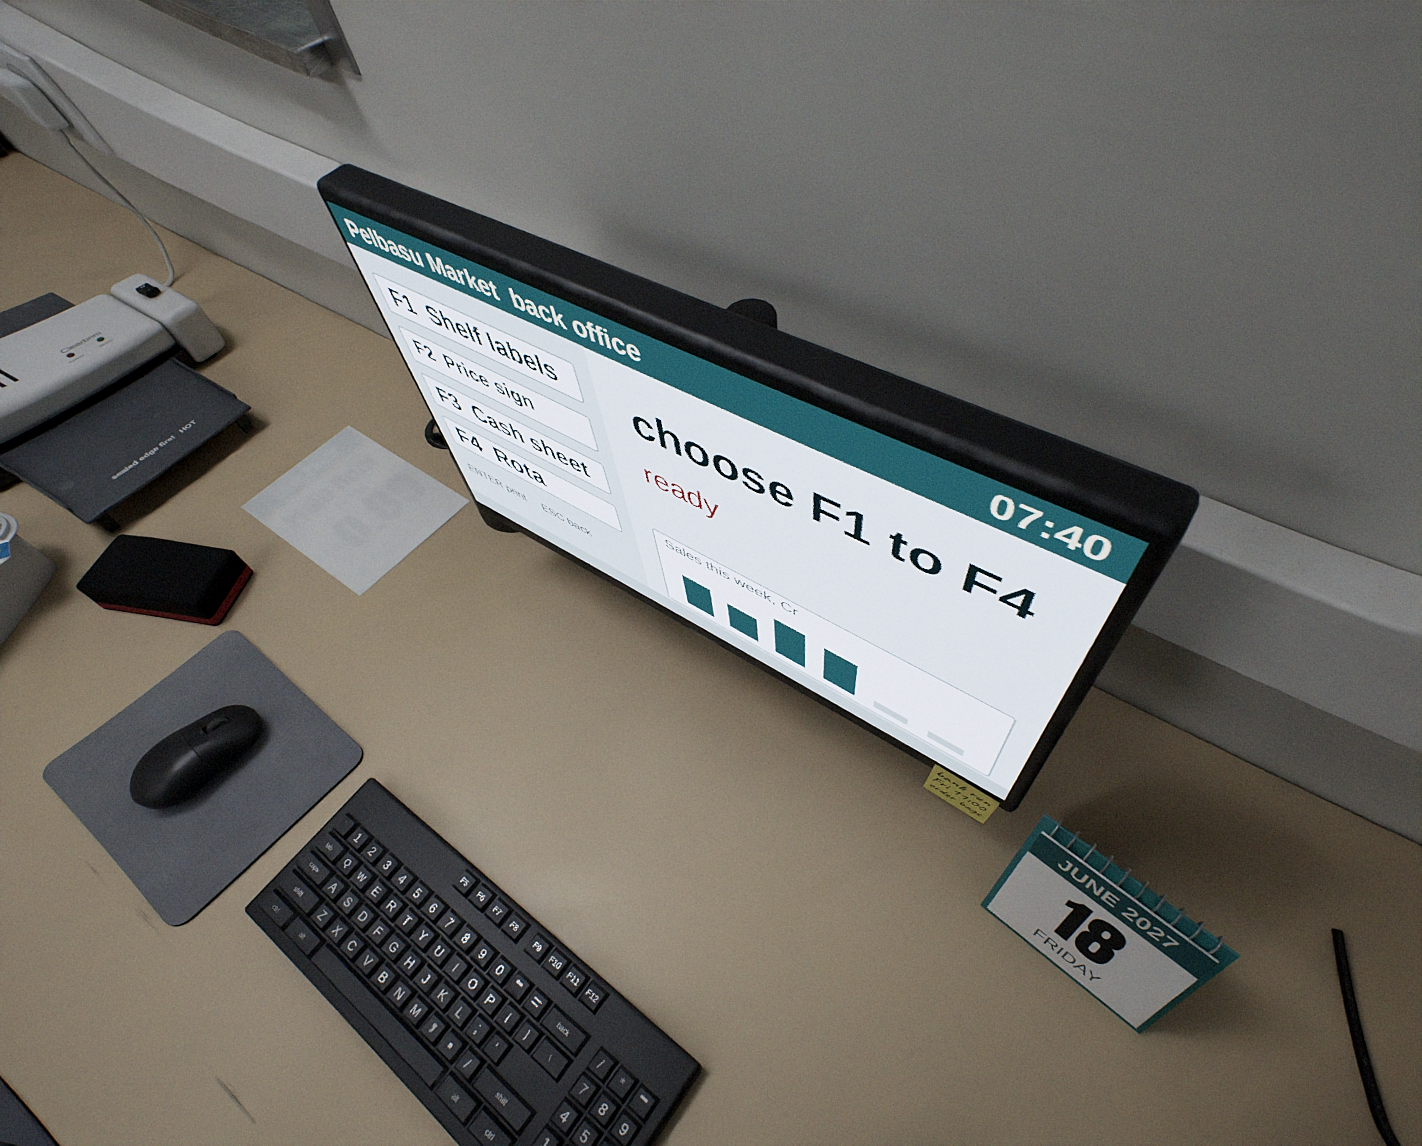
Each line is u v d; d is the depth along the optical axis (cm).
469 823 71.0
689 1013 61.5
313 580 87.4
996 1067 58.2
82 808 74.0
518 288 47.0
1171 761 69.9
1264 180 39.5
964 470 36.5
